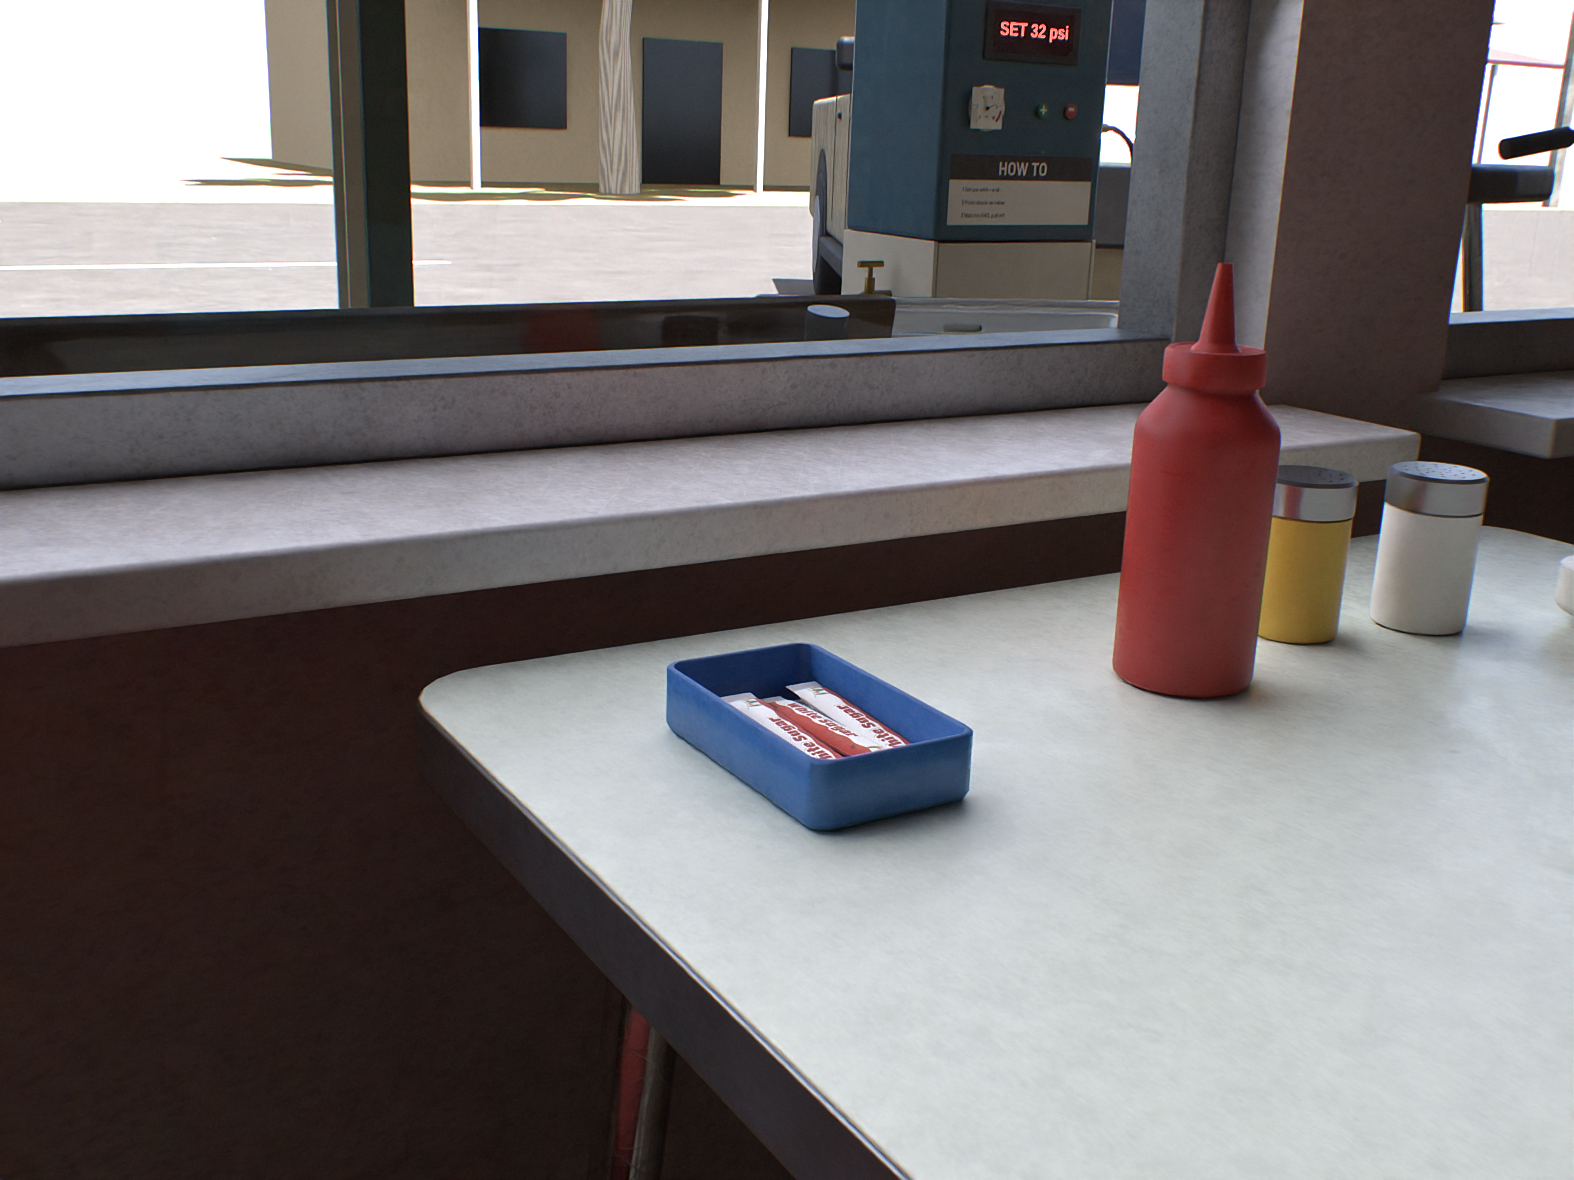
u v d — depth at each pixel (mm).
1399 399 1224
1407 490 813
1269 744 669
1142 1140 402
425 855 891
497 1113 960
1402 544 820
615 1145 726
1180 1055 439
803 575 976
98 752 784
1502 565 970
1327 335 1164
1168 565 705
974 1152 395
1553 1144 406
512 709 678
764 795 595
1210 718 696
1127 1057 438
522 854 589
